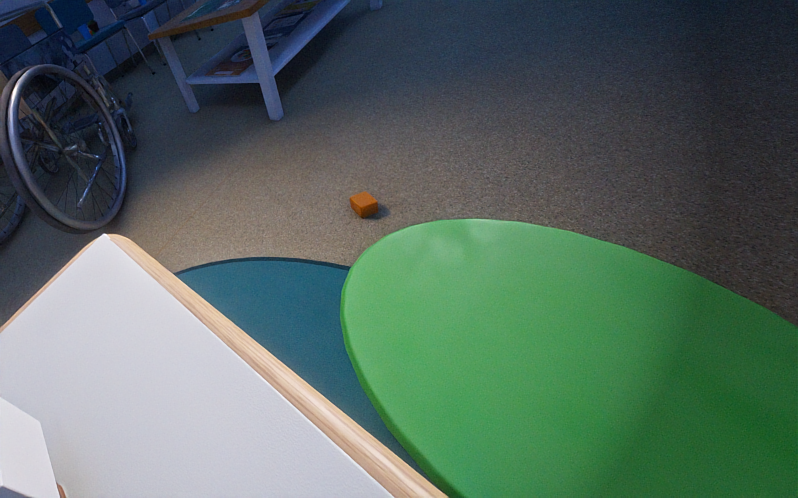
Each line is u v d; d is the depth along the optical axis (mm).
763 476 157
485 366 229
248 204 857
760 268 384
